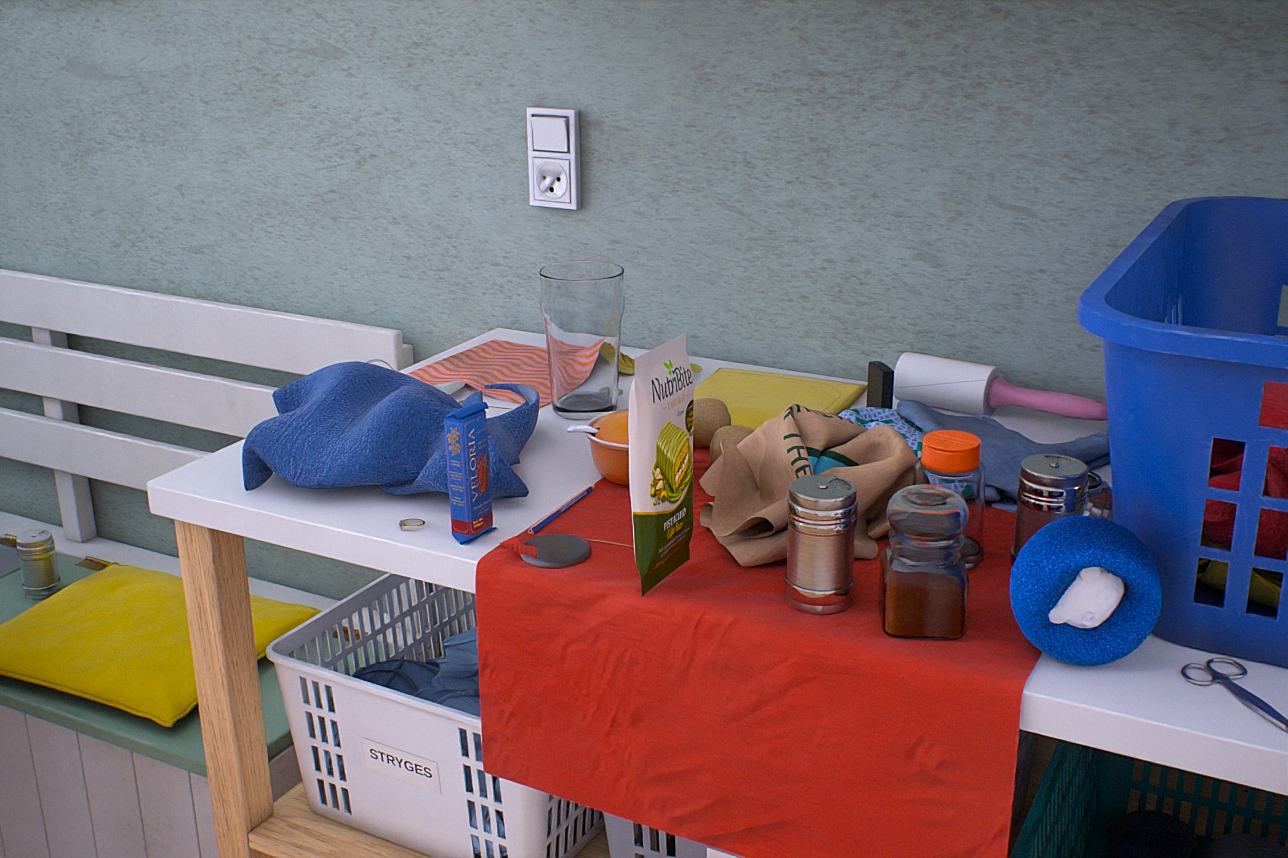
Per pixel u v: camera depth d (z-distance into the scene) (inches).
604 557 45.27
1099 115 54.52
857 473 45.38
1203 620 38.90
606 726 44.38
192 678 70.88
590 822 55.40
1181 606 39.06
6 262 87.23
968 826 39.26
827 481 41.47
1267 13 50.77
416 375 63.26
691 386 42.43
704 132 62.54
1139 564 36.91
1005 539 46.34
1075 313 57.27
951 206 58.33
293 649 56.66
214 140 76.19
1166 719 36.09
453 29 67.01
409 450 49.95
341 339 73.09
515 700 45.87
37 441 87.35
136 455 83.39
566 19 64.04
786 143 60.89
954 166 57.77
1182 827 52.31
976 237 58.23
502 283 70.14
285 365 75.52
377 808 55.49
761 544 44.03
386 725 53.26
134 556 87.68
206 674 54.65
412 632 63.16
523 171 67.58
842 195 60.41
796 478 45.39
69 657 72.74
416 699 51.71
